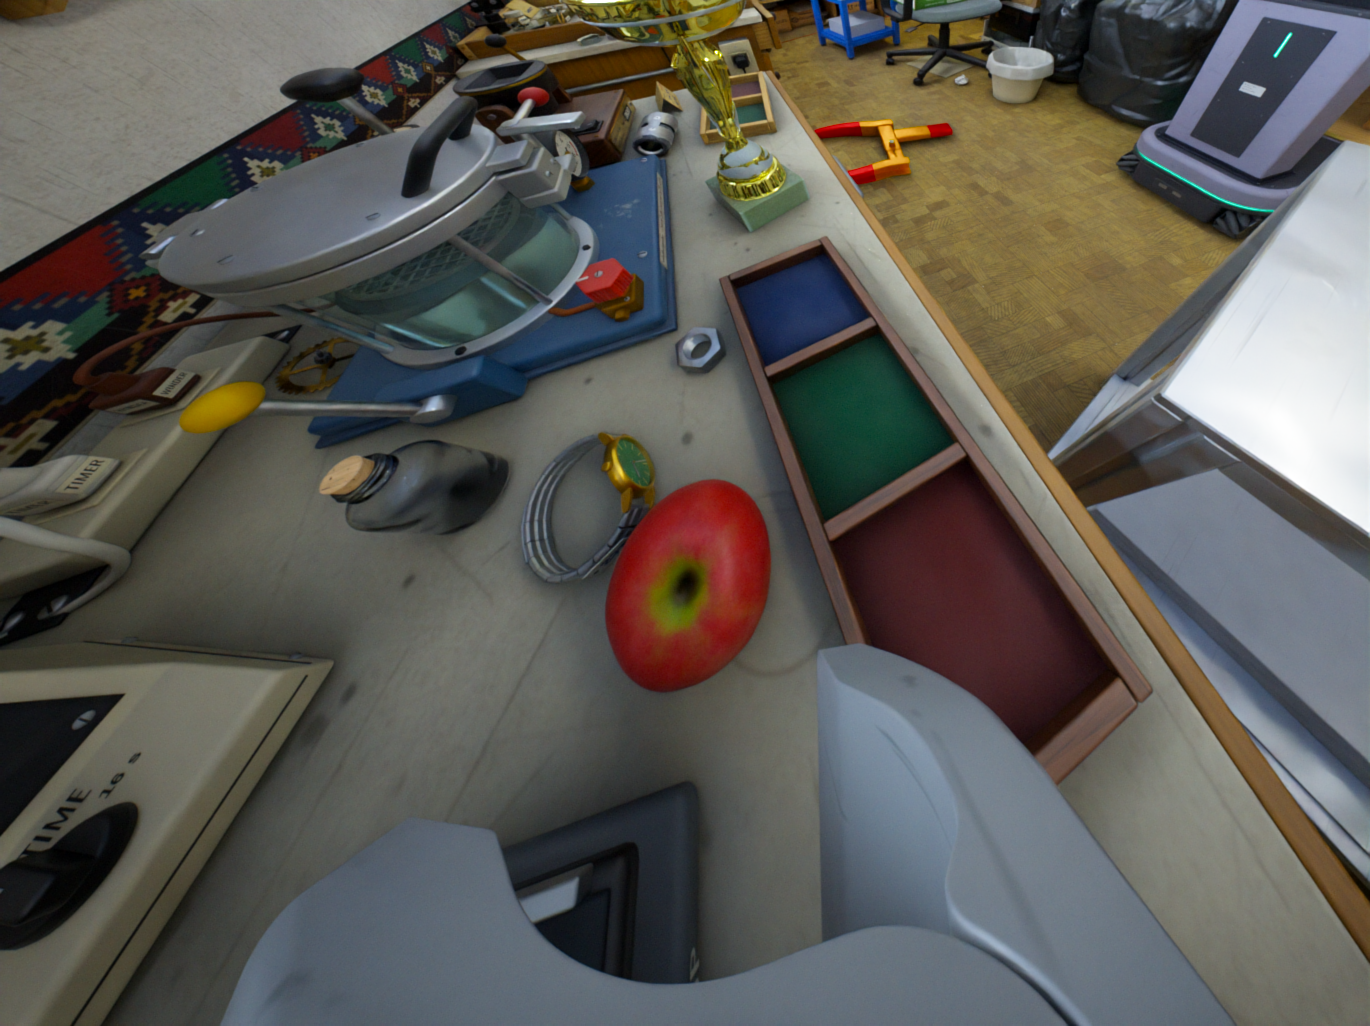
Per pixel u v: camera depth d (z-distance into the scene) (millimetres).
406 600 213
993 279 1150
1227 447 213
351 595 217
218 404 196
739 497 203
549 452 264
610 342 313
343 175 273
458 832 68
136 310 341
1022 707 164
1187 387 231
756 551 185
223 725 166
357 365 306
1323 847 138
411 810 162
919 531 210
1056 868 56
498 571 219
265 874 154
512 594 211
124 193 361
